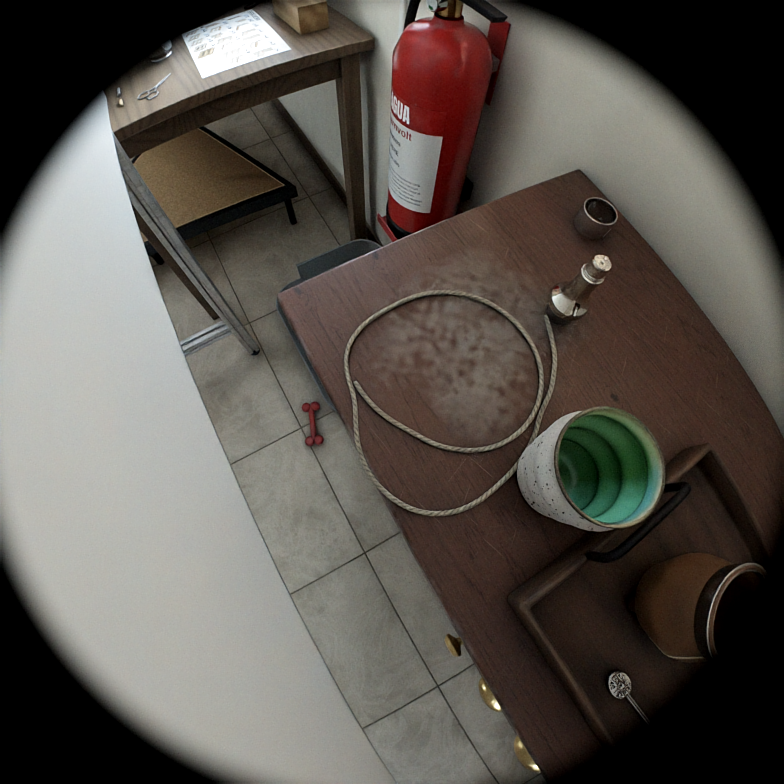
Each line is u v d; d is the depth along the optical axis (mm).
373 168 1088
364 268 406
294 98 1395
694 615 219
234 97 711
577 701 265
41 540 89
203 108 698
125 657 95
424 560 320
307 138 1514
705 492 335
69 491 111
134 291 269
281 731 149
